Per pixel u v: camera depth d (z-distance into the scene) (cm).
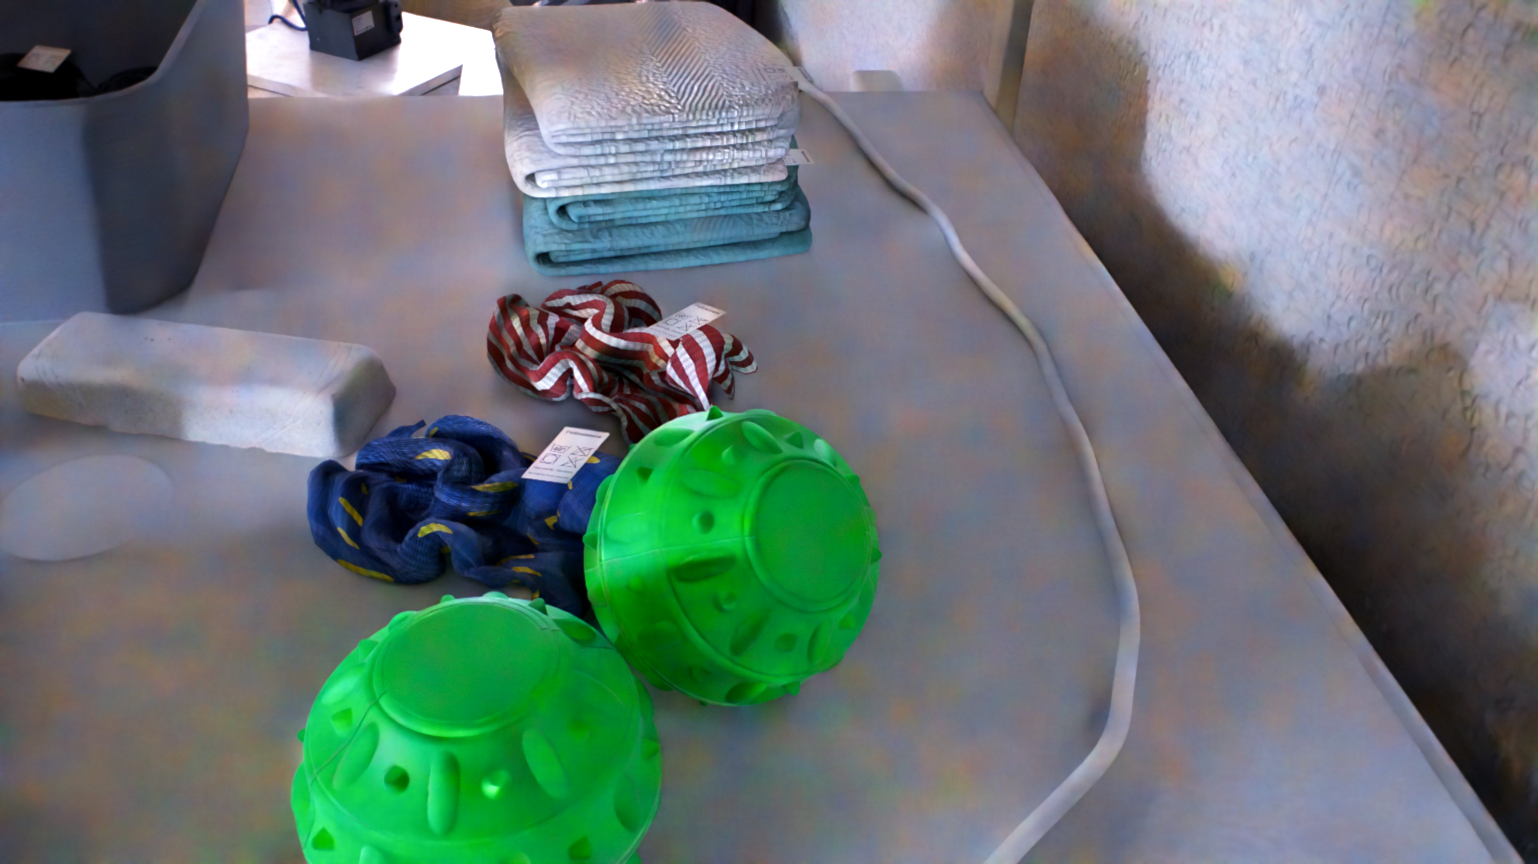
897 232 55.2
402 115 63.5
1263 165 50.8
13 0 58.5
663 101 48.9
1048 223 56.5
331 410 40.2
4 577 35.7
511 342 44.6
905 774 31.3
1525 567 37.1
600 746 24.4
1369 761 32.2
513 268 51.3
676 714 32.6
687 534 28.7
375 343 46.3
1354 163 44.7
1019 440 43.0
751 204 52.2
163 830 29.2
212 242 52.1
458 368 45.2
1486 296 38.3
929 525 39.1
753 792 30.7
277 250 51.7
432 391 44.0
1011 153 63.4
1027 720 32.9
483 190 57.0
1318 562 48.1
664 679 30.1
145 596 35.3
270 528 37.8
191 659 33.5
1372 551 44.6
